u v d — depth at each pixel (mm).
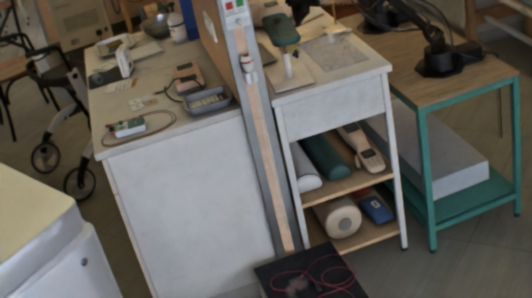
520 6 3685
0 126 5092
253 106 2495
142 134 2483
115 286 2076
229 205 2666
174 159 2520
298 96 2527
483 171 3018
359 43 2801
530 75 4121
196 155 2537
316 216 3136
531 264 2731
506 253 2825
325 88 2544
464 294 2678
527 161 3359
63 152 4476
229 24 2307
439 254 2919
